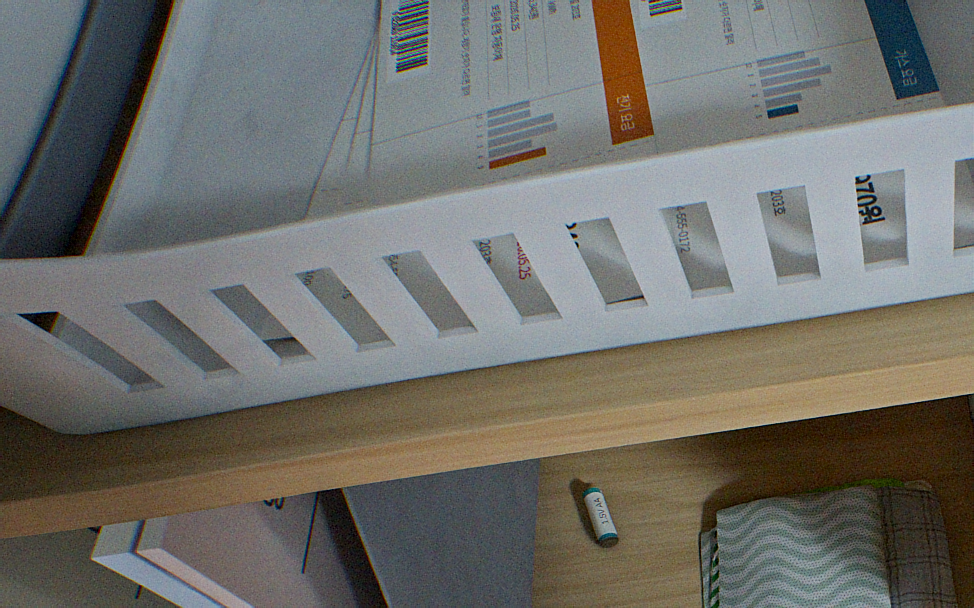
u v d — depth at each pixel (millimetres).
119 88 354
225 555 438
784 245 275
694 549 681
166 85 347
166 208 322
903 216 274
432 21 353
